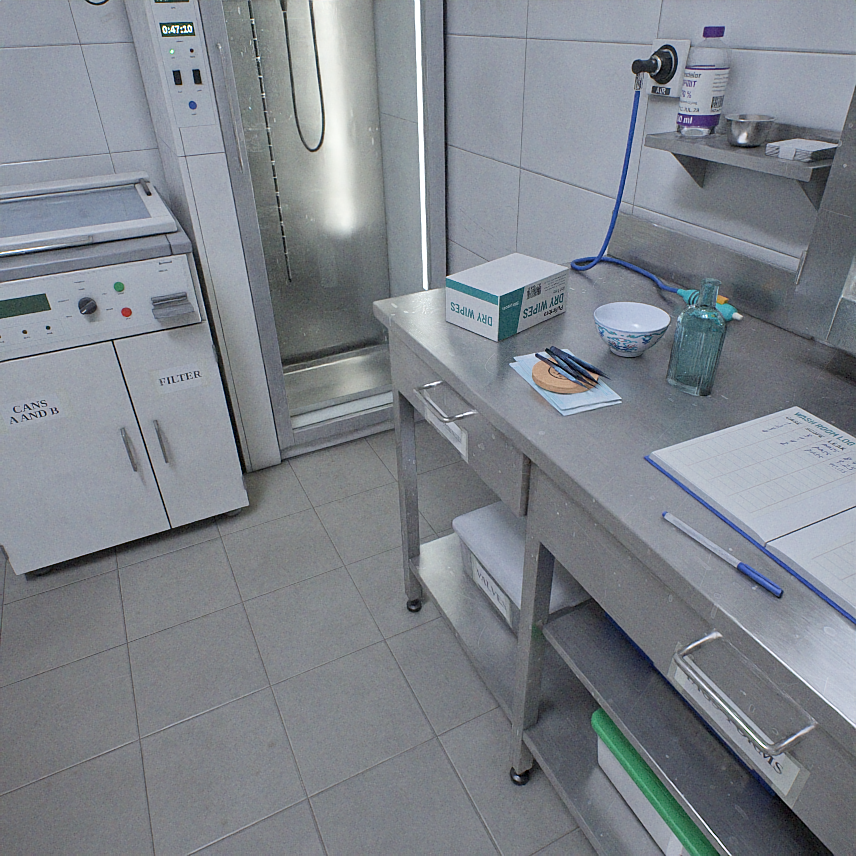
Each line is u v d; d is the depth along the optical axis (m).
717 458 0.815
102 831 1.313
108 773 1.413
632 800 1.113
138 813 1.341
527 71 1.628
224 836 1.300
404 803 1.346
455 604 1.528
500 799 1.348
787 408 0.934
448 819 1.317
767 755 0.646
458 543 1.701
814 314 0.949
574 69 1.477
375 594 1.825
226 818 1.329
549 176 1.658
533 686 1.196
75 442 1.730
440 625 1.729
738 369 1.035
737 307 1.231
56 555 1.862
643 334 1.021
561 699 1.314
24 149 1.992
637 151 1.372
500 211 1.905
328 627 1.732
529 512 0.995
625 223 1.439
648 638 0.777
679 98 1.242
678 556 0.692
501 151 1.821
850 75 0.962
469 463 1.118
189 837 1.300
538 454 0.870
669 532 0.723
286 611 1.781
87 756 1.447
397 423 1.450
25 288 1.506
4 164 1.988
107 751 1.455
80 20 1.905
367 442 2.462
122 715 1.529
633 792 1.098
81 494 1.807
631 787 1.099
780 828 0.829
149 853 1.277
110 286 1.585
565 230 1.657
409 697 1.551
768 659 0.593
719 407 0.941
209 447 1.913
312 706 1.537
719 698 0.640
